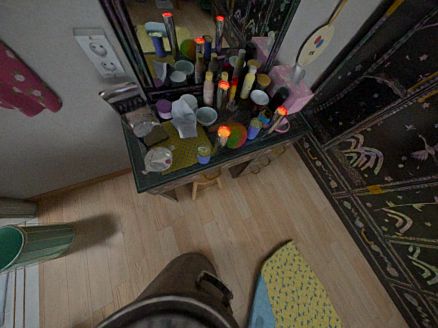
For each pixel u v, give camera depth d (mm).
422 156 731
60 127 583
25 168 692
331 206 1382
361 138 947
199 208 1140
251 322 902
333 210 1369
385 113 804
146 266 936
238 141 542
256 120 575
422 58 638
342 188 1184
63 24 353
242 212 1194
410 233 877
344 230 1310
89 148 750
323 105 1103
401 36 670
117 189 1079
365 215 1086
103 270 888
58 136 615
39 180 806
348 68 889
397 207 893
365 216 1088
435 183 722
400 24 662
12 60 344
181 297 365
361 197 1070
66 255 882
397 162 825
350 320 1041
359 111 909
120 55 455
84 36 362
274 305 977
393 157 834
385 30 707
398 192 865
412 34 641
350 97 929
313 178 1470
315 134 1248
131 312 335
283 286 1031
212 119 626
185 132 544
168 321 331
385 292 1166
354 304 1087
